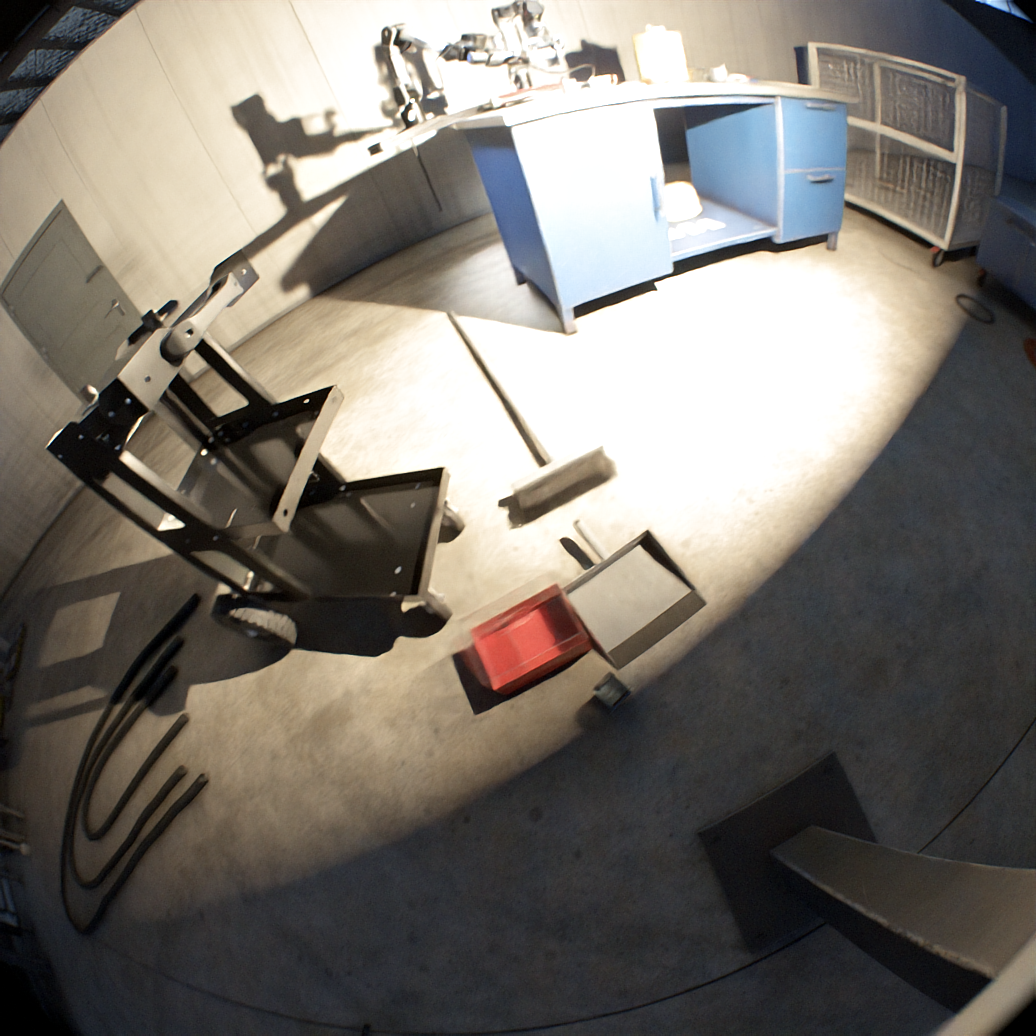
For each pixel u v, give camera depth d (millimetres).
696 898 544
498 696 885
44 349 1780
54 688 1349
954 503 778
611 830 670
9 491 2239
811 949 389
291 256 2503
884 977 256
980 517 727
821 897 314
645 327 1453
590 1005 441
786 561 869
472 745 835
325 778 852
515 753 805
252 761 910
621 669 850
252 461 856
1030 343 900
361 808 794
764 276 1493
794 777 616
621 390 1297
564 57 1914
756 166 1241
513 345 1587
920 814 463
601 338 1475
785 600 823
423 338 1820
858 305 1270
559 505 1114
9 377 1650
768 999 344
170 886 676
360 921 625
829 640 744
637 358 1365
